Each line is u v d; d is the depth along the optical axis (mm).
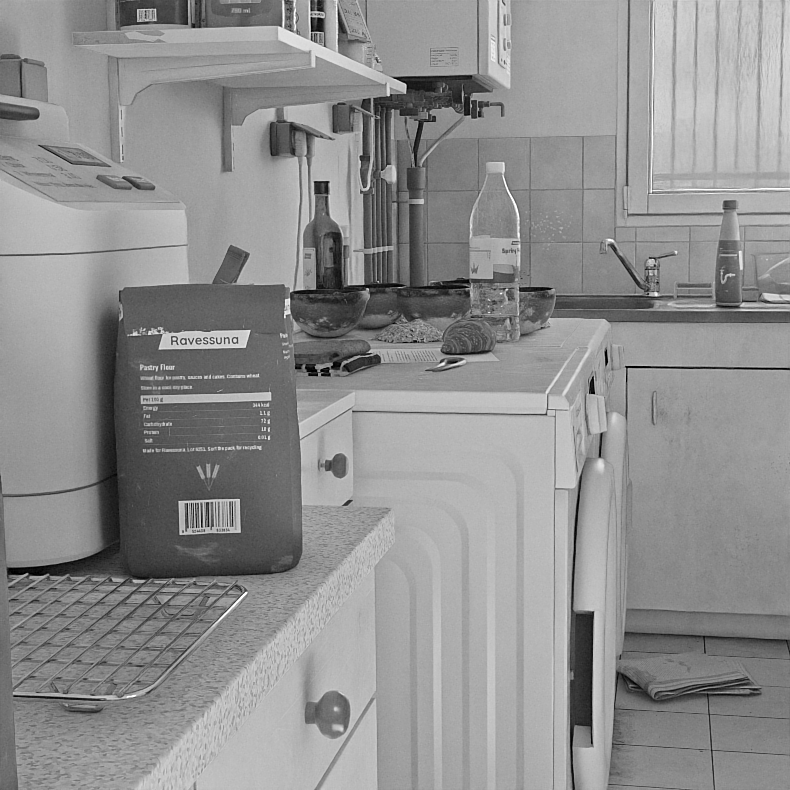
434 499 1814
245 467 850
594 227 3965
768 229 3874
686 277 3934
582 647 1890
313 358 1992
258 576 859
